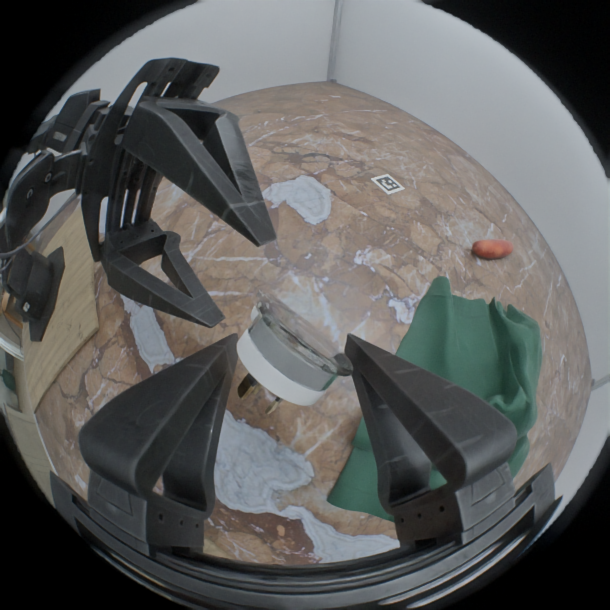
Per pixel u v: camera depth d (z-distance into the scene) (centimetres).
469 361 19.3
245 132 35.9
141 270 9.6
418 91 37.6
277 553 13.1
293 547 13.7
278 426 19.1
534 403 13.7
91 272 22.8
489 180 37.1
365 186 30.2
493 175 38.5
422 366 21.0
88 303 20.9
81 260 23.3
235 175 6.9
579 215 16.3
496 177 38.0
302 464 17.8
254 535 14.1
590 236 14.6
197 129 7.4
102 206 29.1
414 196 30.4
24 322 17.0
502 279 26.2
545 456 14.8
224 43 24.4
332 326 22.6
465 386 18.1
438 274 25.5
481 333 21.6
